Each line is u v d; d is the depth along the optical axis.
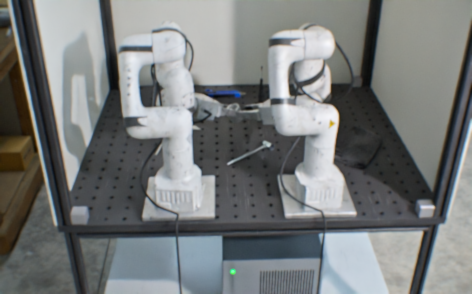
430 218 1.514
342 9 2.129
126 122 1.404
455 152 1.416
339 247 2.240
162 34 1.438
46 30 1.410
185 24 2.137
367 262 2.164
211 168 1.727
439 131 1.560
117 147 1.835
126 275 2.096
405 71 1.837
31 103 1.290
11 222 2.488
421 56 1.689
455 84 1.448
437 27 1.559
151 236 1.522
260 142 1.873
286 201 1.554
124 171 1.710
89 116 1.873
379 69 2.136
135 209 1.543
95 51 1.978
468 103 1.340
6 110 3.036
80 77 1.757
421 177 1.688
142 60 1.431
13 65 2.733
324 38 1.426
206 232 1.528
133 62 1.415
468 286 2.360
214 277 2.090
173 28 1.475
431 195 1.606
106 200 1.579
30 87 1.267
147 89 2.232
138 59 1.423
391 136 1.908
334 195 1.506
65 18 1.589
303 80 1.553
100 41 2.065
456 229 2.694
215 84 2.274
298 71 1.564
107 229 1.491
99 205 1.558
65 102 1.580
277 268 1.842
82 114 1.777
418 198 1.593
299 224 1.506
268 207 1.554
